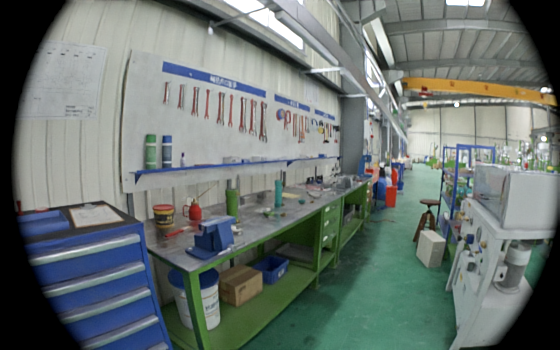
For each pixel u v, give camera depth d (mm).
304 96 3220
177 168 1427
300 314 1710
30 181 678
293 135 2946
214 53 1799
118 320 671
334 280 2266
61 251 500
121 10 1010
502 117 20302
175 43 1454
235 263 2201
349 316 1652
